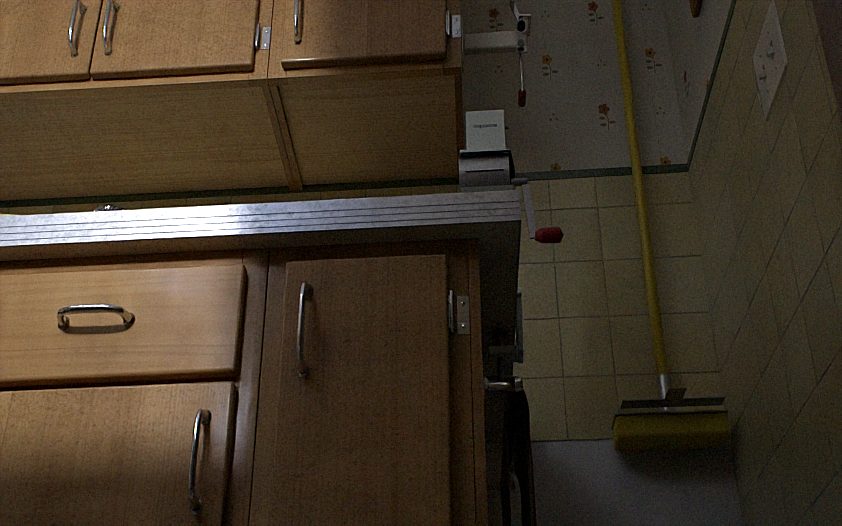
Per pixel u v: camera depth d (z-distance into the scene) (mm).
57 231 1267
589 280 1903
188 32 1806
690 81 1965
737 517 1681
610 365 1820
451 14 1808
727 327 1733
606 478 1726
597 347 1838
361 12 1799
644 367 1814
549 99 2109
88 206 2067
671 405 1693
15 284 1253
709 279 1850
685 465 1727
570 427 1771
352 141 1931
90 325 1219
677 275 1895
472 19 2227
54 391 1181
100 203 2068
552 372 1822
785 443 1438
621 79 2062
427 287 1209
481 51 1918
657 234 1938
